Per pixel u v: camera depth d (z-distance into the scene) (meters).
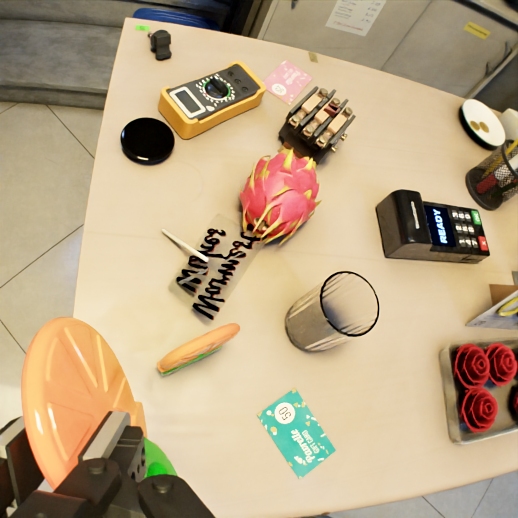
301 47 1.391
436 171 0.663
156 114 0.550
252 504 0.402
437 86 1.562
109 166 0.502
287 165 0.462
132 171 0.508
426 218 0.541
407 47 1.388
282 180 0.467
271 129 0.594
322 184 0.581
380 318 0.527
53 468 0.111
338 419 0.462
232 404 0.437
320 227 0.553
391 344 0.517
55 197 1.404
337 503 0.424
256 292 0.494
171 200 0.508
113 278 0.453
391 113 0.685
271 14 1.257
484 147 0.735
